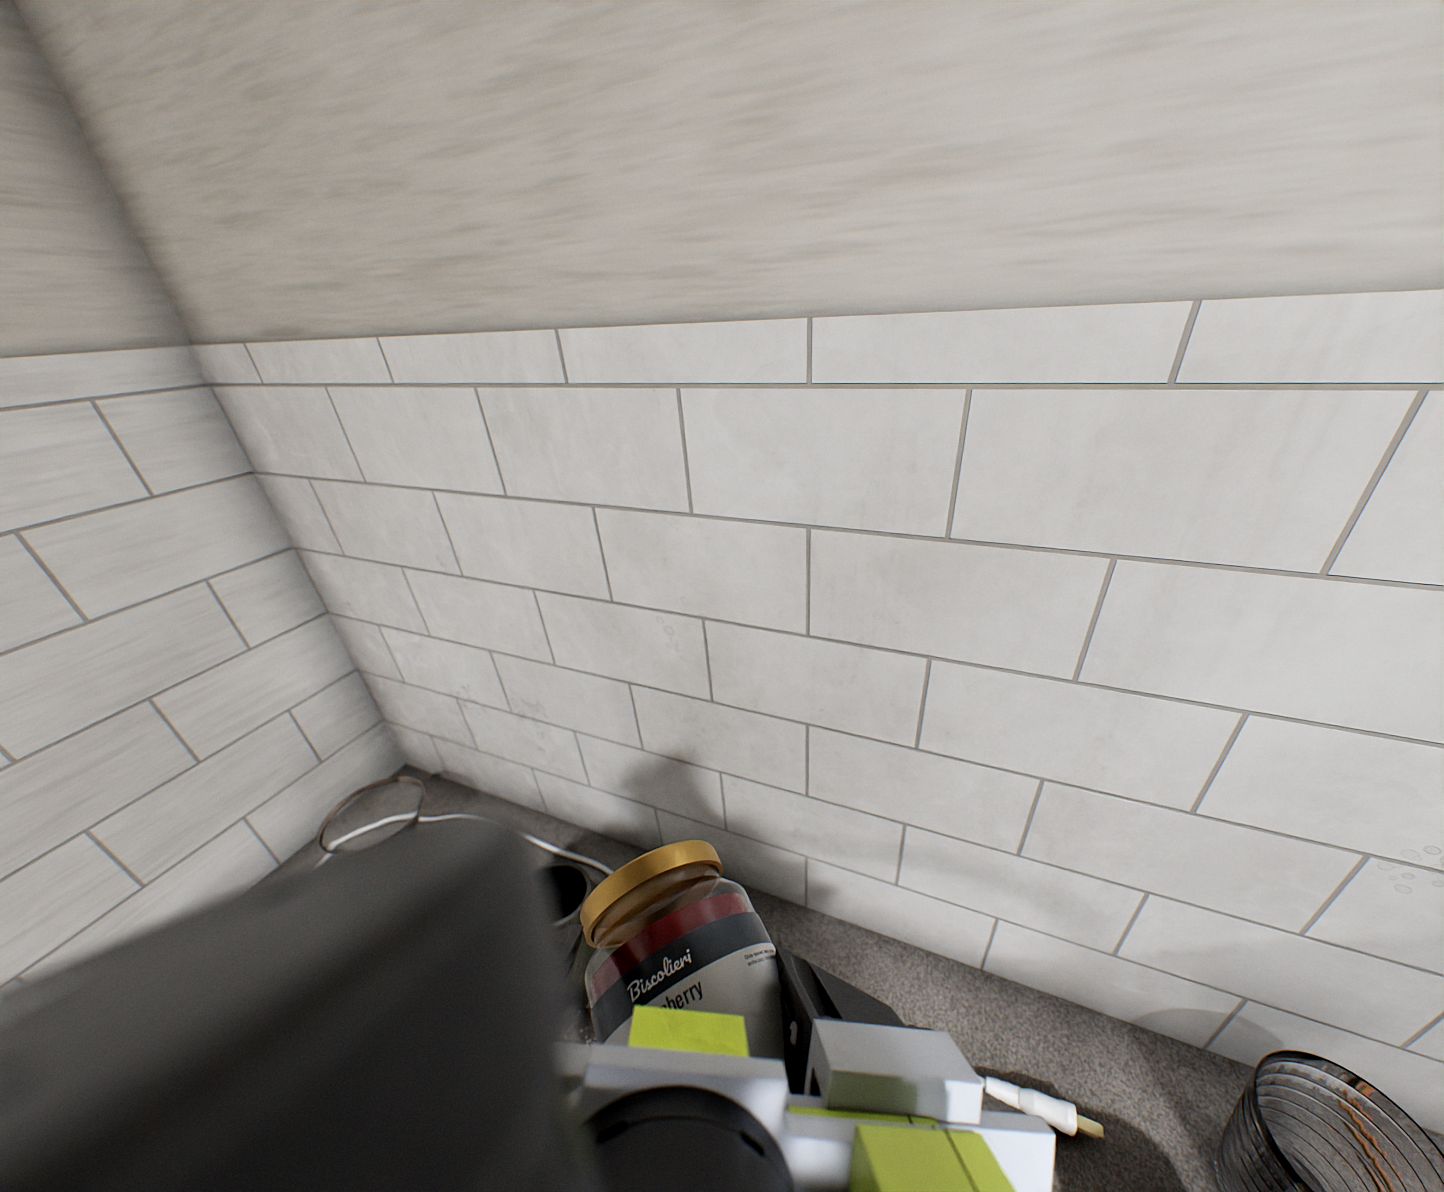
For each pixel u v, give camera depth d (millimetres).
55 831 402
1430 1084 323
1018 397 232
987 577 275
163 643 443
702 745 429
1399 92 161
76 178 371
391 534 449
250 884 528
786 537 308
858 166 219
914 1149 112
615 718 456
